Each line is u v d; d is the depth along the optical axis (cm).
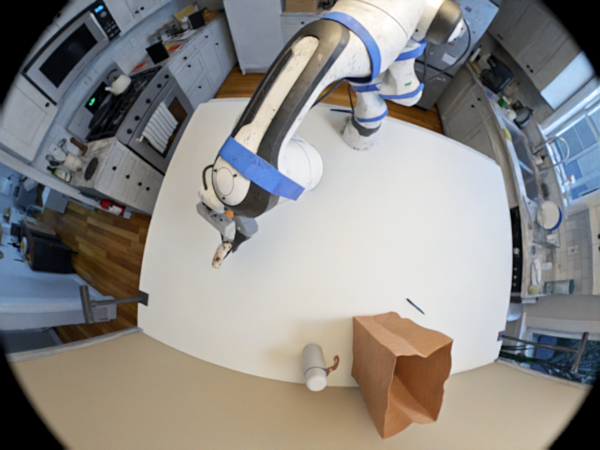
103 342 36.6
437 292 66.1
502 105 92.2
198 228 69.6
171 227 69.4
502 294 65.2
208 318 62.6
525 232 72.6
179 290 64.3
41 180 45.9
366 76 19.5
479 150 124.8
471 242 70.7
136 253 153.7
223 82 201.9
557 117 49.8
